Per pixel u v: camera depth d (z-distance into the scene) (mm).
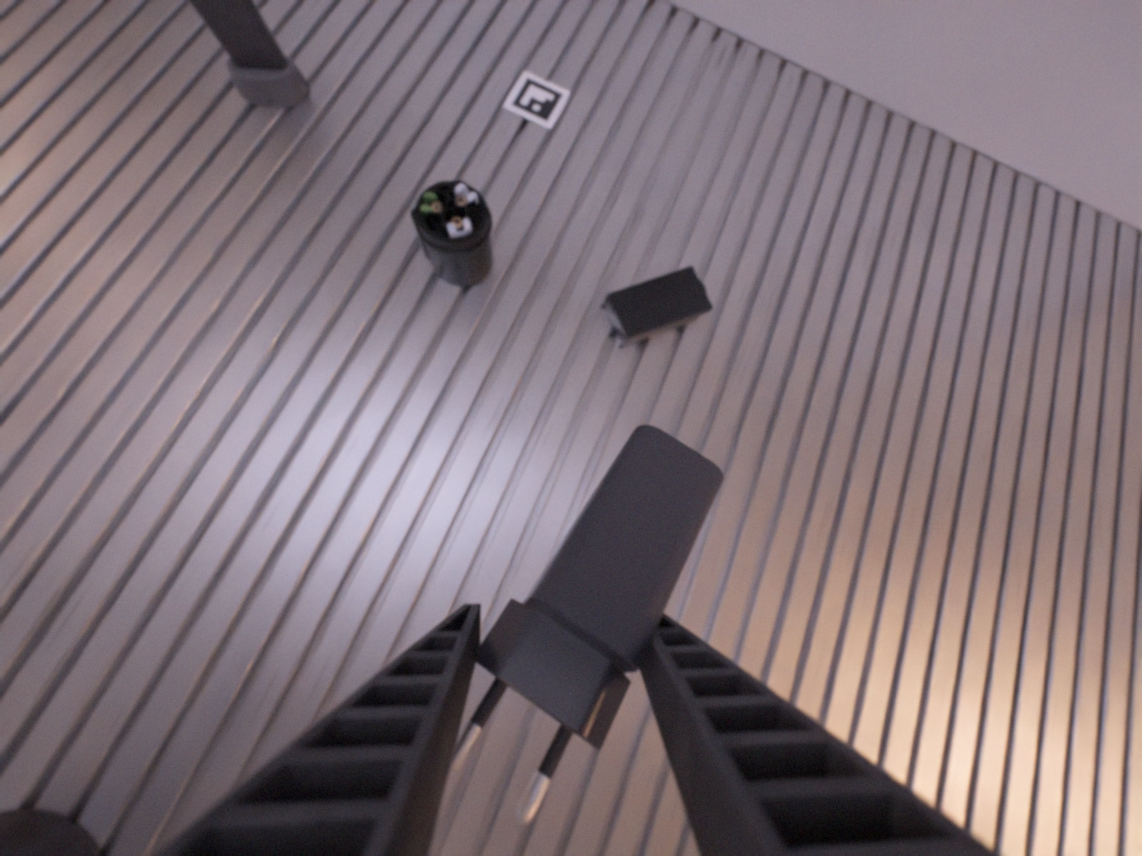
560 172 561
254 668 402
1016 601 504
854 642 469
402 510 437
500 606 436
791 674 453
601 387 493
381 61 546
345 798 64
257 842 53
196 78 513
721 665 94
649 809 420
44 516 395
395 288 498
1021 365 578
